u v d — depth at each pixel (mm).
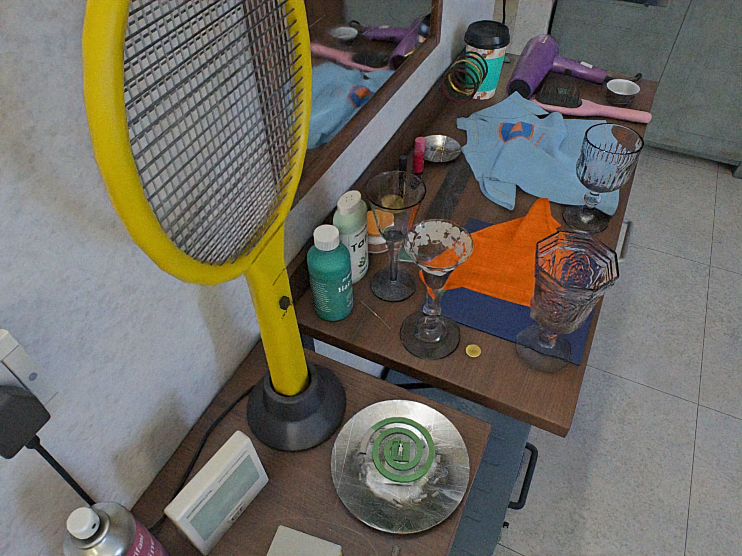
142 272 479
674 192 2161
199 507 496
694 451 1430
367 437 578
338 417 628
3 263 355
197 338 590
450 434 610
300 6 396
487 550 1100
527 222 849
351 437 612
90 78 251
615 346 1663
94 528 392
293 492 580
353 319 739
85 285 424
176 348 561
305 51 422
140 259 471
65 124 365
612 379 1584
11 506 426
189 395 611
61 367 428
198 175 506
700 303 1772
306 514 564
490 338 713
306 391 593
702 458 1417
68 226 393
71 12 344
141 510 570
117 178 277
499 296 756
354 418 624
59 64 347
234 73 347
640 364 1617
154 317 513
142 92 277
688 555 1259
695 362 1618
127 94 404
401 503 568
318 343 930
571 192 906
